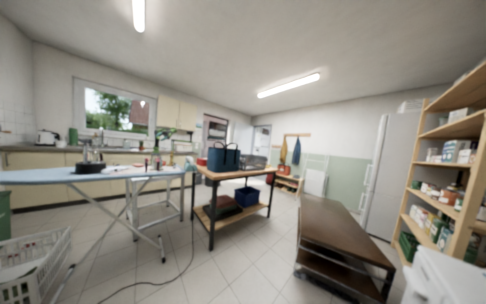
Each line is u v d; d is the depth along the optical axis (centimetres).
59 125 172.6
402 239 128.1
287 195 297.2
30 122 150.2
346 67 151.7
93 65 186.9
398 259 124.0
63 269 85.0
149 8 103.0
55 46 157.0
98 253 101.0
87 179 65.6
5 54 119.4
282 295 85.4
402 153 141.3
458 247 58.3
